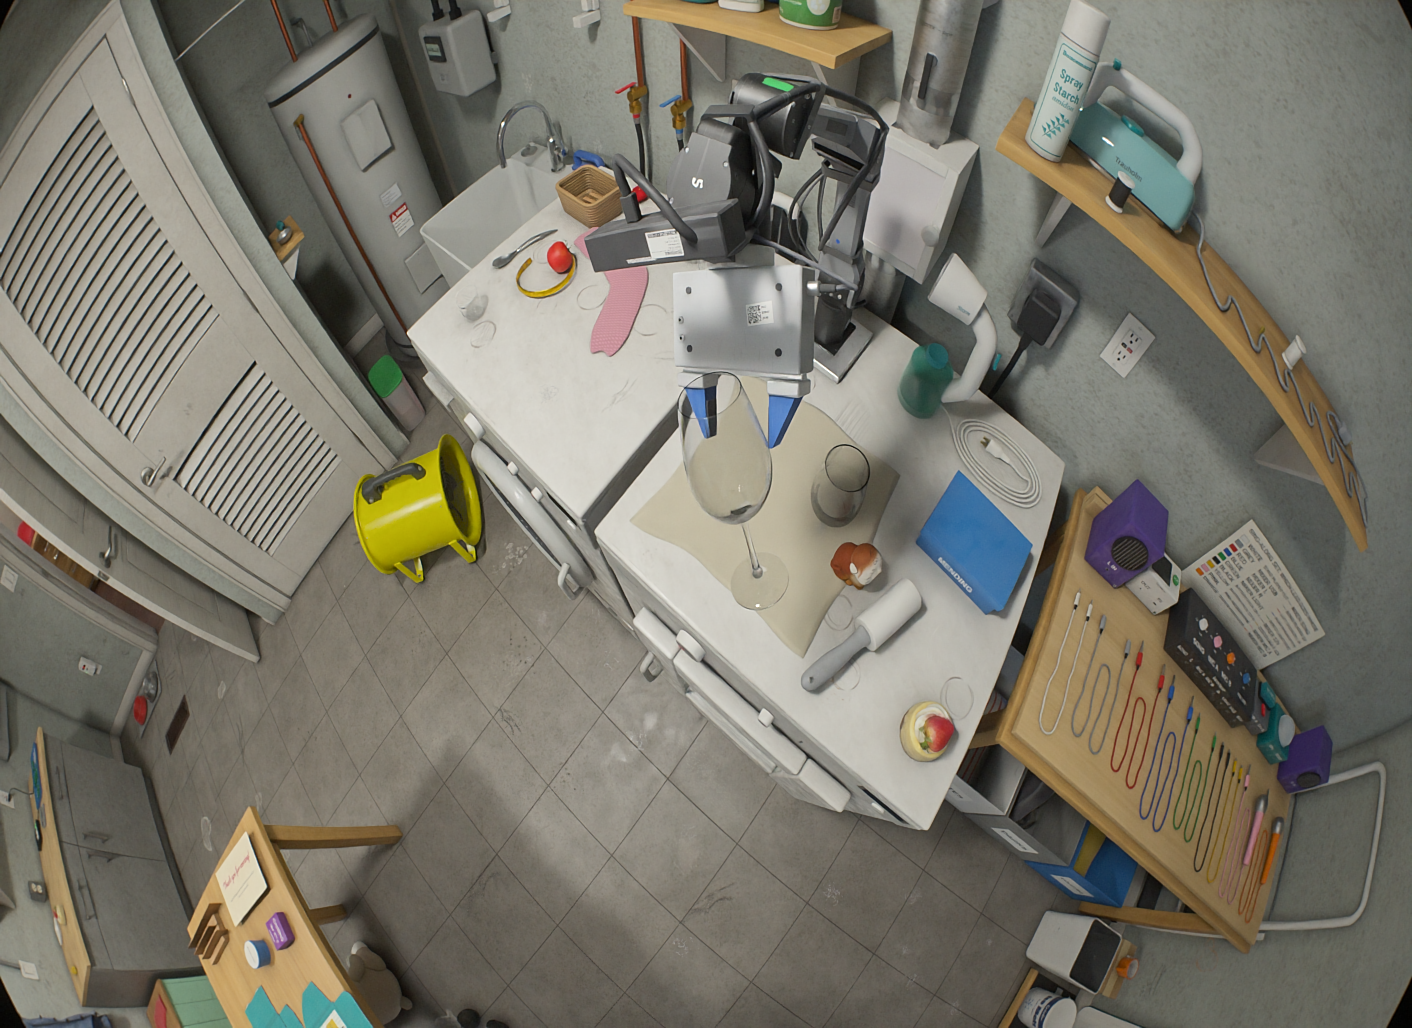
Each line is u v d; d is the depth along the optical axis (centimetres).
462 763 151.9
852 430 86.7
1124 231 42.4
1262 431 49.9
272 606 165.8
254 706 153.7
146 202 59.4
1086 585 83.6
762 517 80.2
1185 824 59.9
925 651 70.6
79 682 100.2
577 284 103.6
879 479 82.6
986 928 123.5
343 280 204.6
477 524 180.2
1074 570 85.0
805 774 79.8
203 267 87.9
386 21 144.7
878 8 62.3
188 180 69.5
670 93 106.0
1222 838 55.7
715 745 155.7
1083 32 31.9
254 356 119.4
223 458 121.9
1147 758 67.6
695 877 138.3
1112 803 65.4
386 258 174.9
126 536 98.0
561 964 125.0
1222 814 58.1
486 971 121.8
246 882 65.0
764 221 38.8
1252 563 58.7
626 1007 119.5
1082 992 103.1
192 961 81.4
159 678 151.8
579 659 167.7
